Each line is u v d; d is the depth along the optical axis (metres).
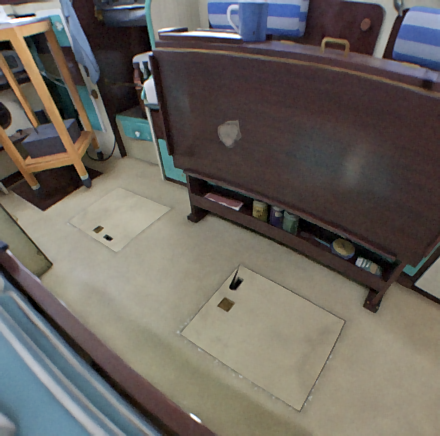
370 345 0.865
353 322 0.915
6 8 1.025
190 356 0.838
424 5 0.617
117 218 1.227
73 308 0.930
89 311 0.924
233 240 1.130
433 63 0.663
